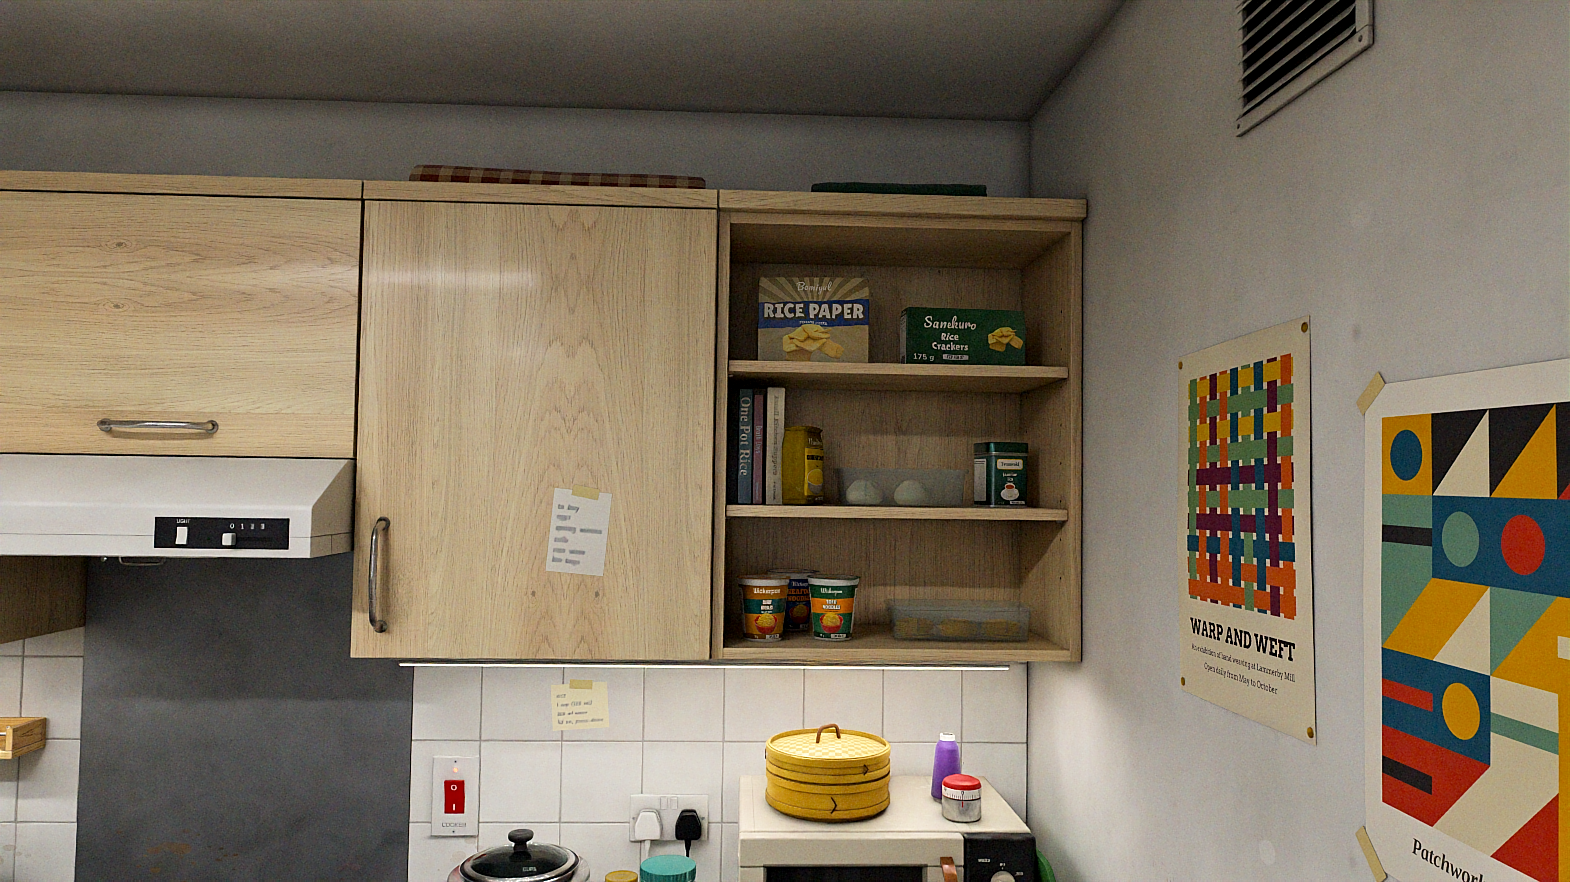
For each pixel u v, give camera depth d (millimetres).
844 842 1515
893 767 1912
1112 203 1532
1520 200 730
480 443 1584
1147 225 1399
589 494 1587
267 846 1856
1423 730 821
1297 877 1003
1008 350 1758
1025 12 1530
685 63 1733
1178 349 1294
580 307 1599
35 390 1558
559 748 1887
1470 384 775
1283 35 1052
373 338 1583
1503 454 740
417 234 1593
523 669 1890
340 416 1576
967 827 1563
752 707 1905
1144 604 1388
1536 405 710
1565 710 682
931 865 1519
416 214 1594
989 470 1771
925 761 1915
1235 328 1146
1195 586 1229
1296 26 1027
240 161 1914
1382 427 879
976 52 1672
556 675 1892
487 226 1598
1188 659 1248
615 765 1890
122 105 1909
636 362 1599
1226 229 1171
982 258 1860
